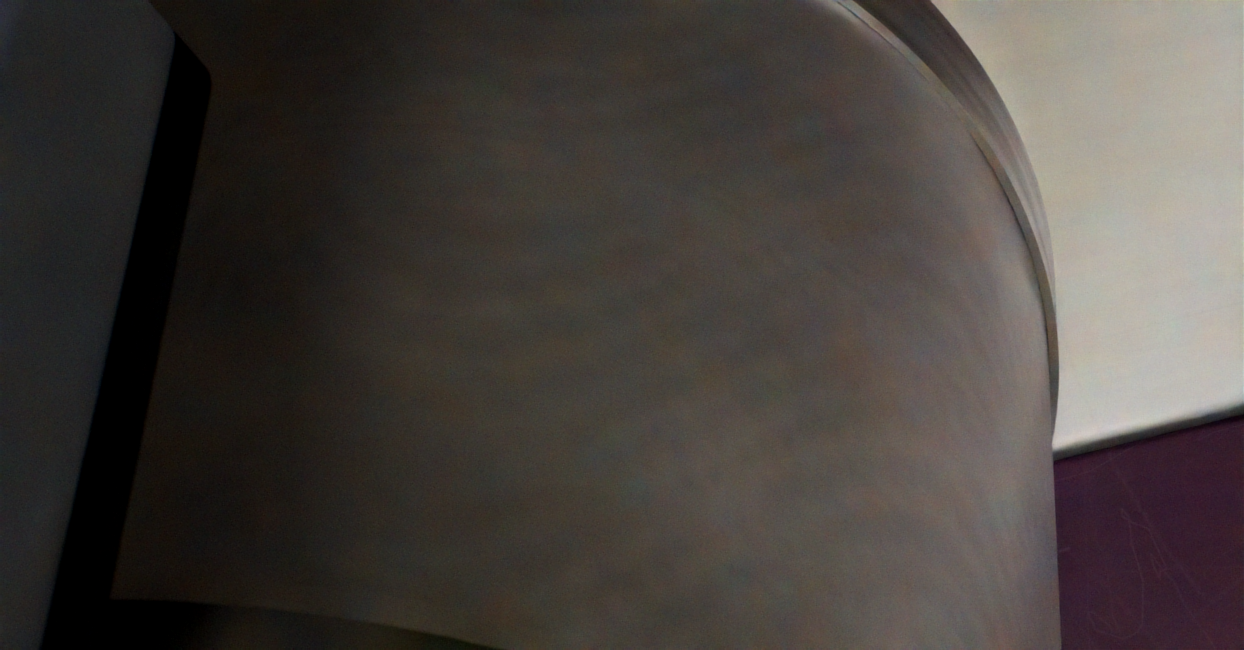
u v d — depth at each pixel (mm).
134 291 86
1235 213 584
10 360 78
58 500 77
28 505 76
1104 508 561
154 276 87
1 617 73
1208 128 591
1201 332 575
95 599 77
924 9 169
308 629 100
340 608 110
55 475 78
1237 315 577
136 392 83
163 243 89
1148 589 556
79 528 78
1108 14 599
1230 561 559
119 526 79
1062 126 589
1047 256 173
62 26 90
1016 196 168
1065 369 571
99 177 87
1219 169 588
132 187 89
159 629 100
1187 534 560
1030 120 589
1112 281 578
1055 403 175
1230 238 582
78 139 87
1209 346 574
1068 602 554
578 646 112
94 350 82
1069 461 565
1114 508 561
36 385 79
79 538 77
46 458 78
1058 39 596
